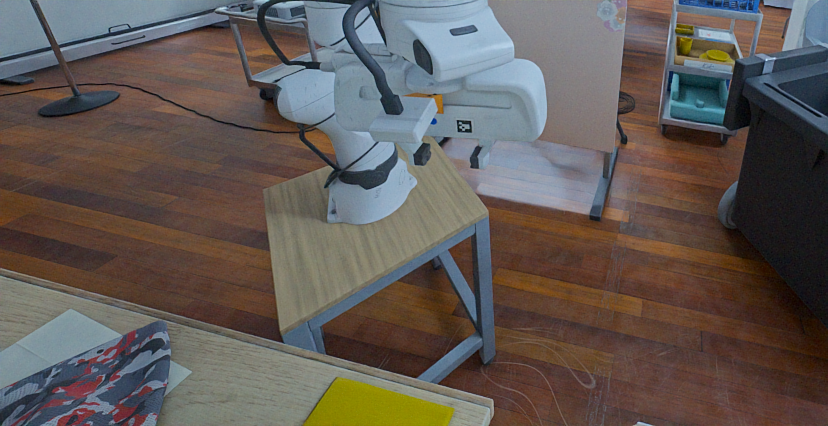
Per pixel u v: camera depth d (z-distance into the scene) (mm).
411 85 328
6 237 1303
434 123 352
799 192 1169
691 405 1026
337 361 468
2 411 389
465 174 1765
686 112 2071
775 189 1256
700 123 2078
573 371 1076
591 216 1571
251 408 421
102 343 464
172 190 1543
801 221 1172
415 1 286
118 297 1157
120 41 2571
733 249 1502
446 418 421
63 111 1923
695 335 1192
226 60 2582
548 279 1324
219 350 468
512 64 363
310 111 708
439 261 1241
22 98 2017
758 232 1347
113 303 507
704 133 2240
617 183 1792
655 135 2180
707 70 1933
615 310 1244
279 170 1692
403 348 1094
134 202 1475
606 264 1396
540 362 1090
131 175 1597
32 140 1738
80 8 2542
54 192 1488
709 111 2048
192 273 1242
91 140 1769
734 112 1355
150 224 1394
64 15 2478
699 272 1397
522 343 1131
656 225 1581
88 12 2579
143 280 1209
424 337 1125
